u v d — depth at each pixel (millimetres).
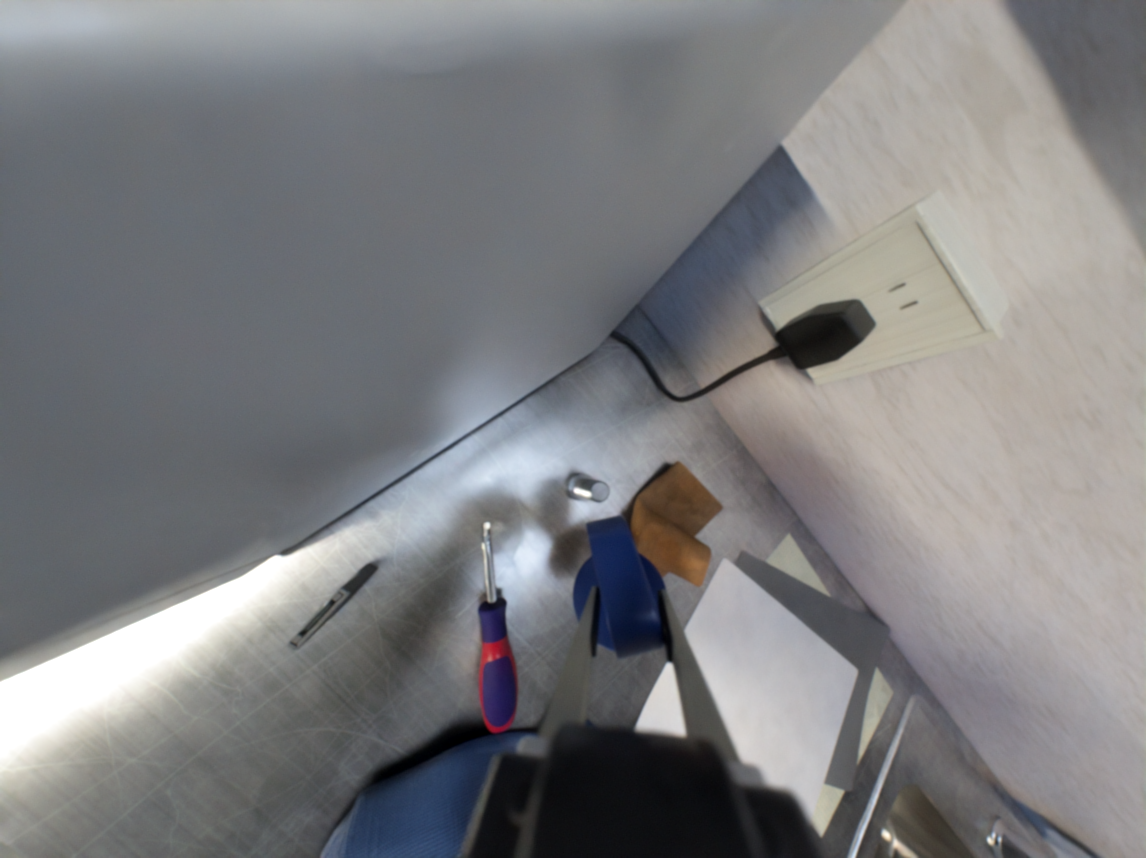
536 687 258
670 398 336
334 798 206
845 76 150
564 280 98
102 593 85
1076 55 111
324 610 183
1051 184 129
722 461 365
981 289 147
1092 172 122
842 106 157
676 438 348
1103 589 206
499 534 268
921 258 144
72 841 168
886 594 366
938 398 205
